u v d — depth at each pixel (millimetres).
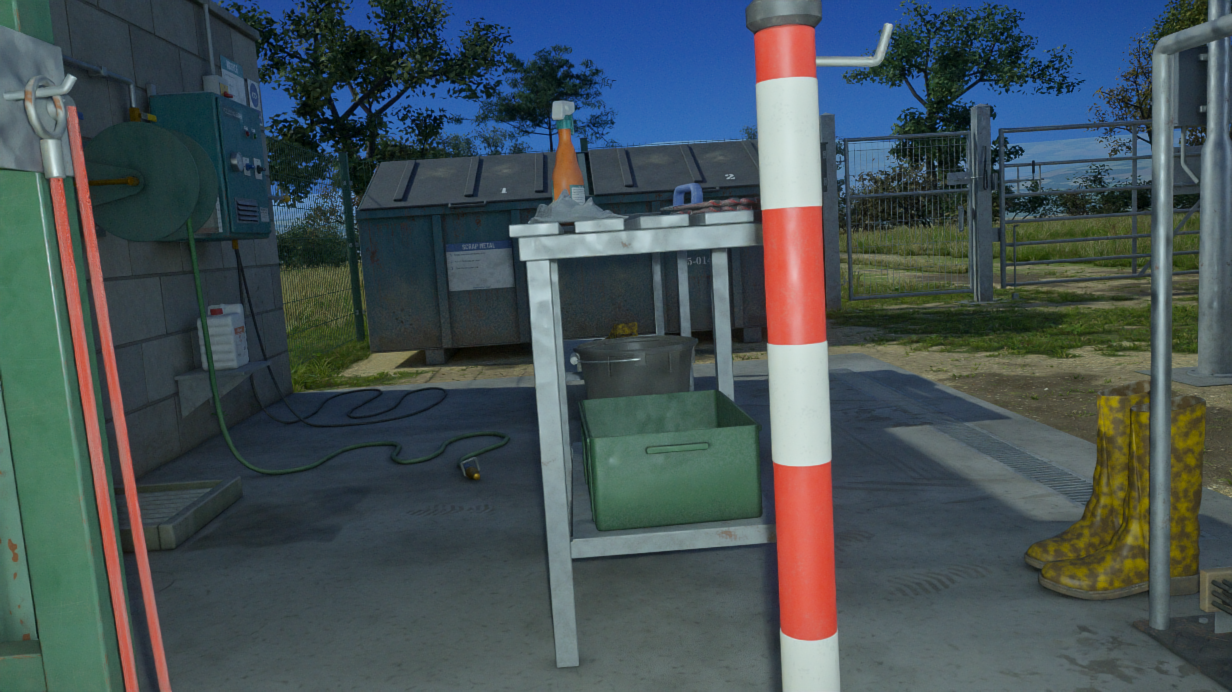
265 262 4889
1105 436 1951
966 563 2022
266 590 2131
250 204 3857
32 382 858
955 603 1818
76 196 2973
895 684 1517
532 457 3276
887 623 1748
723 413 1975
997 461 2833
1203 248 3943
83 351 814
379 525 2580
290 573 2235
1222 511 2252
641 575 2075
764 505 1752
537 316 1575
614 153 6655
